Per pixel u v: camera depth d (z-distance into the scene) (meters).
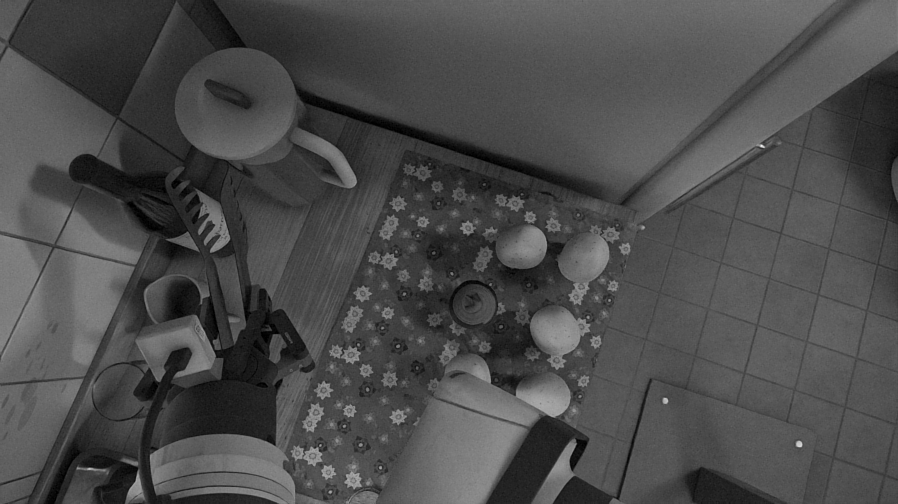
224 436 0.343
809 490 1.578
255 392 0.393
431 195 0.801
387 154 0.813
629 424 1.615
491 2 0.478
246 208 0.800
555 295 0.773
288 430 0.745
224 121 0.570
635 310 1.673
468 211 0.796
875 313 1.666
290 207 0.800
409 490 0.339
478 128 0.761
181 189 0.457
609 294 0.773
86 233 0.619
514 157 0.822
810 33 0.404
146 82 0.629
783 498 1.563
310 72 0.768
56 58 0.504
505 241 0.700
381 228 0.793
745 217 1.722
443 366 0.757
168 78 0.663
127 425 0.748
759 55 0.428
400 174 0.807
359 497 0.718
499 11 0.487
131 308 0.732
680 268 1.695
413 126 0.838
